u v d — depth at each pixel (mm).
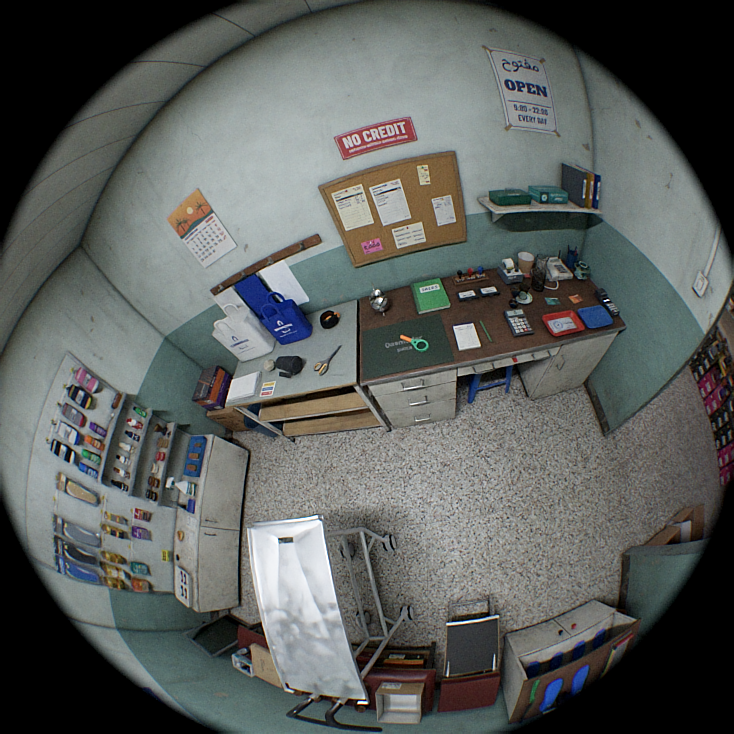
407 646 754
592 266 901
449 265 1203
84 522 448
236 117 480
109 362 1008
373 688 383
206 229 920
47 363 448
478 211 913
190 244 968
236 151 625
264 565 595
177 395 1638
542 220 870
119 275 974
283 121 553
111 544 577
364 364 1102
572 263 949
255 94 406
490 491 1220
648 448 750
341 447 1751
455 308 1110
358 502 1471
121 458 925
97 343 903
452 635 624
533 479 1142
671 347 381
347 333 1265
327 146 682
